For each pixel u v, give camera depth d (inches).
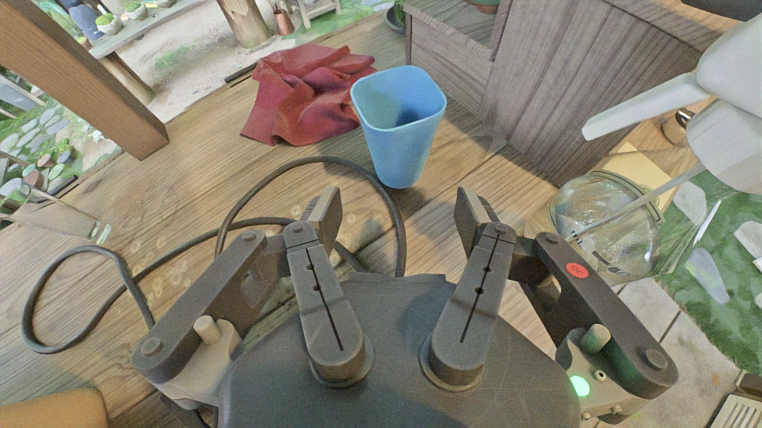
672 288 36.30
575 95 7.16
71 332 8.56
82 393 6.88
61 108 74.86
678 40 4.30
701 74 2.33
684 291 35.83
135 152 11.60
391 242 9.36
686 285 36.16
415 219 9.68
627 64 5.45
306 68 13.06
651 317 34.94
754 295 34.07
